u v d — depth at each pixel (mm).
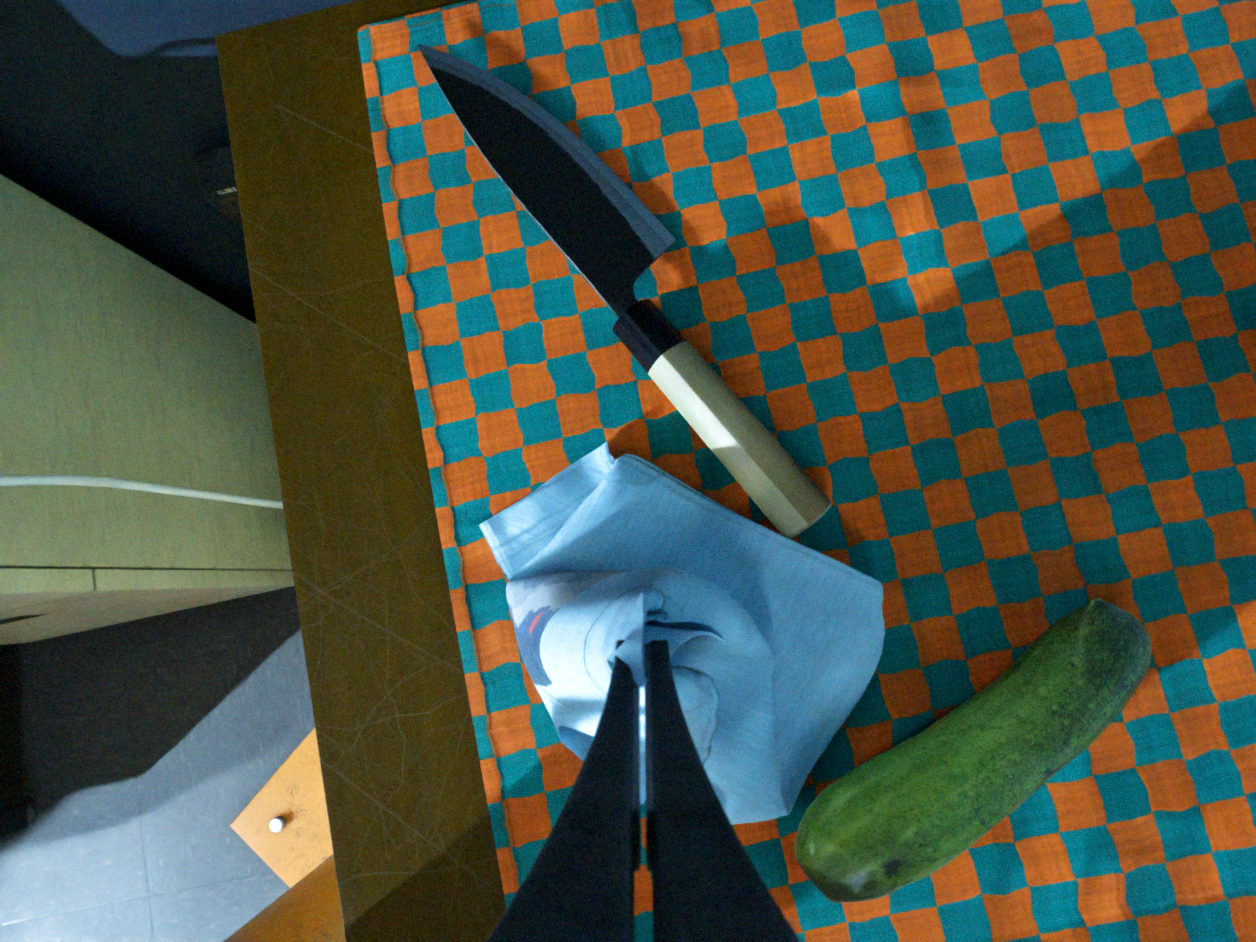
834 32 394
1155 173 373
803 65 393
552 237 379
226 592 988
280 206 404
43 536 672
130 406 822
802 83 392
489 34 407
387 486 381
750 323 377
